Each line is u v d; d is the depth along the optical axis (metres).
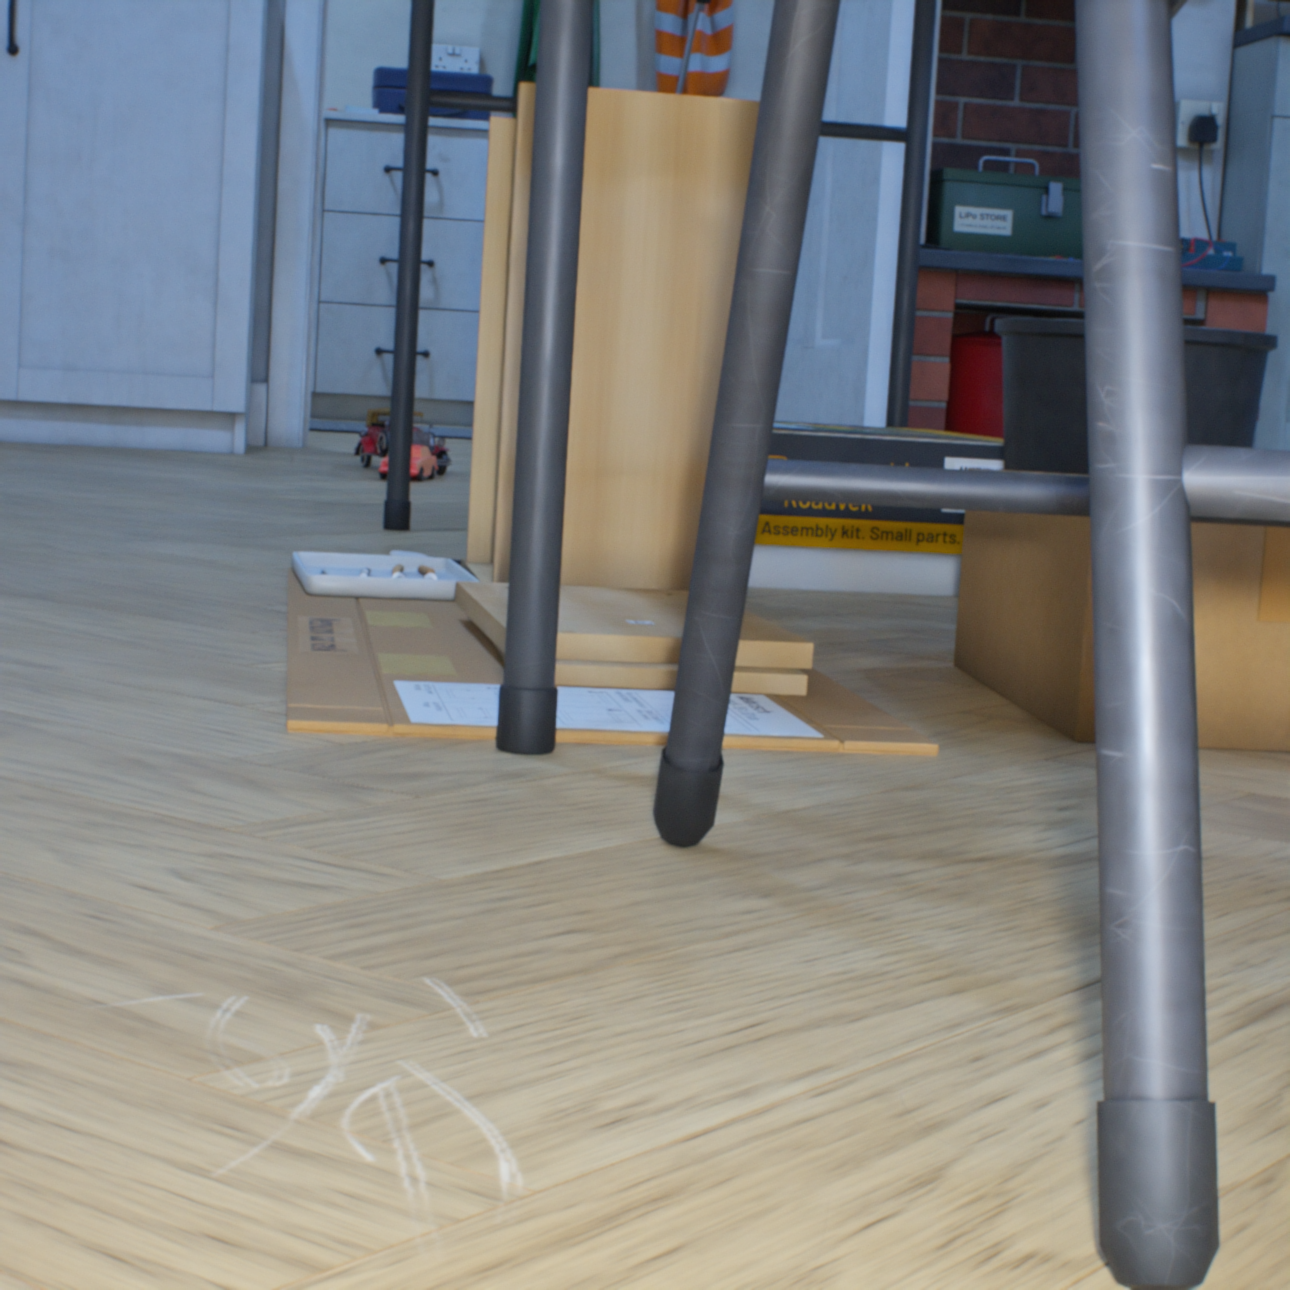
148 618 1.631
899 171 3.749
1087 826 1.058
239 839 0.921
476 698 1.296
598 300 1.713
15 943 0.743
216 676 1.368
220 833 0.930
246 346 4.114
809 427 2.344
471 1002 0.709
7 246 4.036
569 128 1.129
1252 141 4.393
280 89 4.481
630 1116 0.609
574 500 1.728
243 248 4.093
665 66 6.862
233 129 4.067
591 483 1.728
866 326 3.798
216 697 1.287
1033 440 1.773
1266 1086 0.669
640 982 0.744
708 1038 0.685
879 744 1.230
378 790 1.043
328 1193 0.540
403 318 2.550
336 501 3.011
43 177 4.039
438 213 6.496
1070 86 4.668
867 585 2.159
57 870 0.849
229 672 1.388
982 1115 0.628
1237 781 1.210
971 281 4.191
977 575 1.577
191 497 2.923
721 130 1.711
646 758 1.172
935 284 4.183
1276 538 1.307
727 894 0.877
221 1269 0.491
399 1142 0.578
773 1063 0.664
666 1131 0.599
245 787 1.030
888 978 0.767
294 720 1.186
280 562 2.114
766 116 0.803
